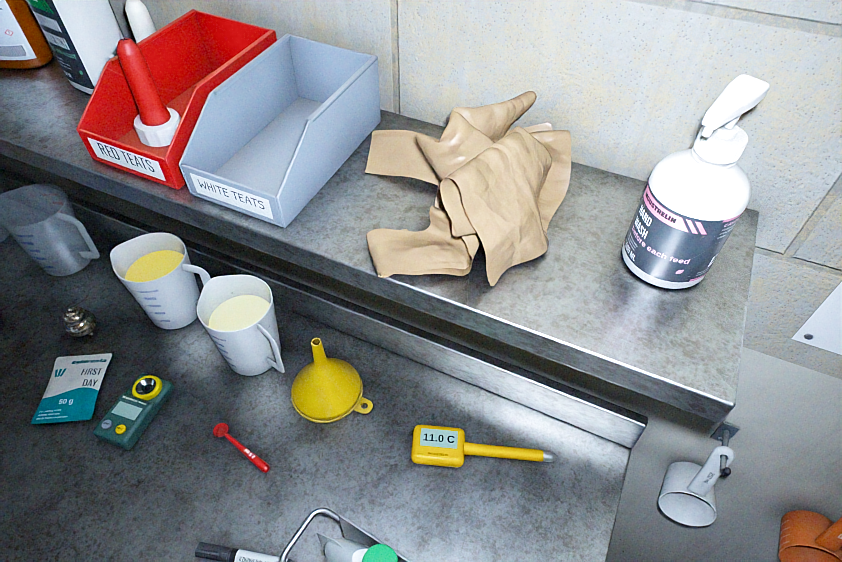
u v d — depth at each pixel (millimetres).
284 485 895
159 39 647
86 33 648
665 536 1133
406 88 657
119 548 836
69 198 1208
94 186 630
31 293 1144
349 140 616
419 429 931
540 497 885
